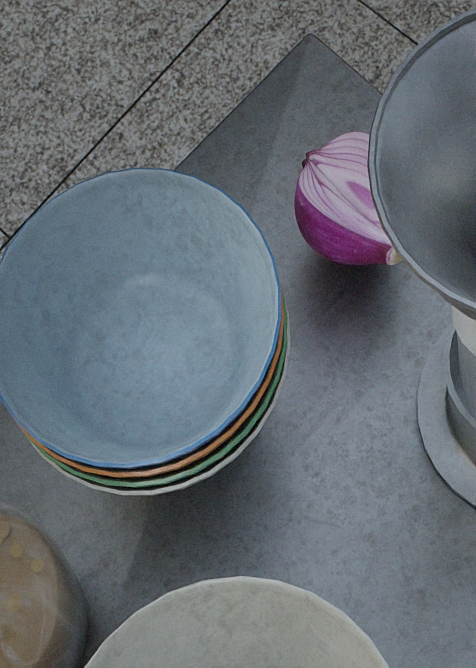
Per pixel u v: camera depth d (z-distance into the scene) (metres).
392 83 0.675
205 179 0.944
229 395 0.836
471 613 0.855
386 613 0.857
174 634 0.798
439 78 0.693
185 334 0.860
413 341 0.907
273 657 0.815
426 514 0.874
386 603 0.859
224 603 0.794
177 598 0.786
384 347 0.906
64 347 0.849
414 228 0.682
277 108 0.958
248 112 0.958
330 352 0.906
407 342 0.907
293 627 0.799
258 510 0.878
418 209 0.693
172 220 0.844
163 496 0.883
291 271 0.923
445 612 0.856
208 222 0.836
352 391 0.898
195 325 0.861
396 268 0.922
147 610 0.782
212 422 0.816
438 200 0.707
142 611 0.781
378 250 0.876
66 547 0.875
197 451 0.790
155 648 0.797
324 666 0.804
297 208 0.882
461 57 0.694
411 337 0.908
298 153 0.948
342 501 0.878
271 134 0.952
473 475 0.875
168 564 0.870
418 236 0.682
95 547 0.875
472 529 0.870
